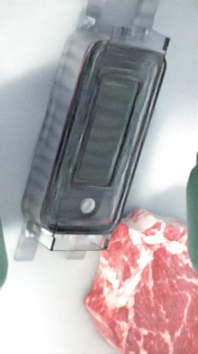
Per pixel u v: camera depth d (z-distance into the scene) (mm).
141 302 239
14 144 207
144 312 241
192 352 261
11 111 203
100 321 238
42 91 206
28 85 203
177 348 257
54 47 203
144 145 231
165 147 236
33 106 206
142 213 234
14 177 210
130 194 235
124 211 236
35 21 197
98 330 244
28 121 206
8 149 206
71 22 203
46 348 239
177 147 239
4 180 209
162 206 244
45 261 226
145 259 233
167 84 228
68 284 234
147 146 232
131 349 244
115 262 230
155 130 232
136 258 231
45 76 204
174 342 254
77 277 235
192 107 236
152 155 234
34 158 211
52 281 230
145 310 240
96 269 238
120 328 237
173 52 225
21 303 227
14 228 216
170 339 252
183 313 252
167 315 248
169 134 235
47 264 227
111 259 231
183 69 229
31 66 201
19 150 208
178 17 222
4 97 200
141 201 239
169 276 241
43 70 203
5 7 191
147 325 244
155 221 231
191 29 226
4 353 230
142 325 243
